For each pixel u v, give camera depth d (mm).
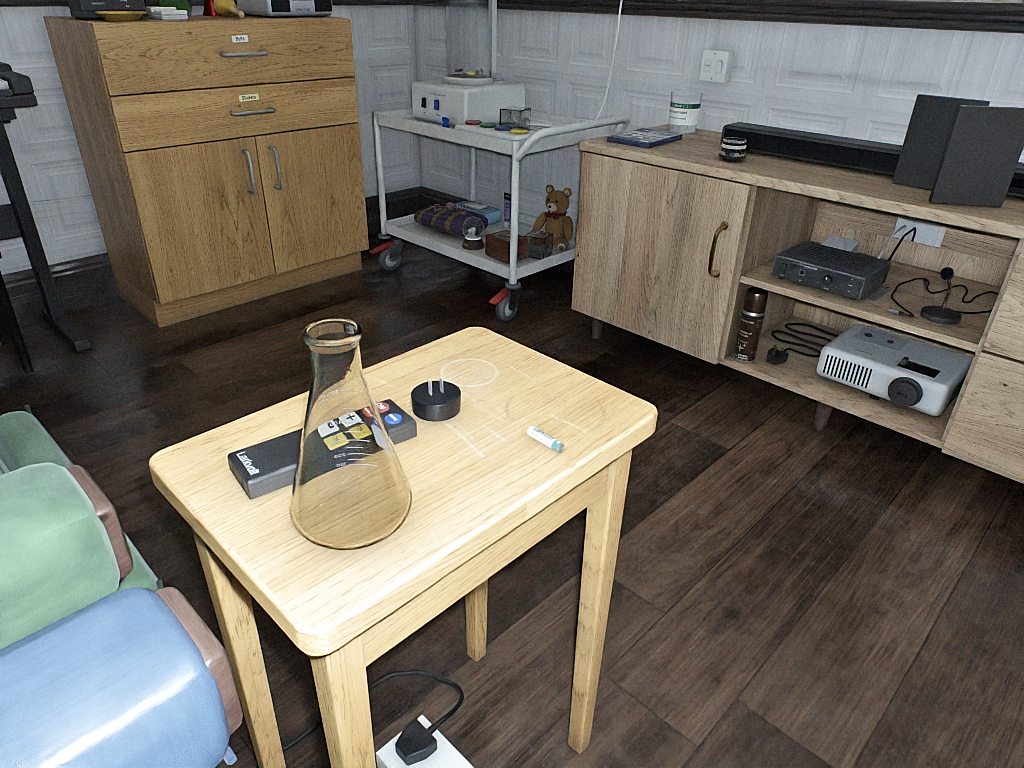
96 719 386
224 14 2169
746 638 1221
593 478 751
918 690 1135
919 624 1255
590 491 756
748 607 1283
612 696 1117
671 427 1807
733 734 1063
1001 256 1718
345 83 2365
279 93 2215
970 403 1474
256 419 720
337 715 566
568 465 659
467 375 809
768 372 1831
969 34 1655
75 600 548
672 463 1669
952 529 1480
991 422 1458
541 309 2457
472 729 1063
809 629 1241
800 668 1169
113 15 1849
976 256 1756
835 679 1151
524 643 1204
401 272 2751
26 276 2269
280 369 2043
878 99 1835
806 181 1586
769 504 1542
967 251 1766
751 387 1997
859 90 1860
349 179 2510
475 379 801
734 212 1707
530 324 2346
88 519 542
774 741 1054
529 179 2808
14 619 519
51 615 538
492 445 686
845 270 1646
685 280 1873
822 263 1686
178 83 1994
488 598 1291
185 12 1997
